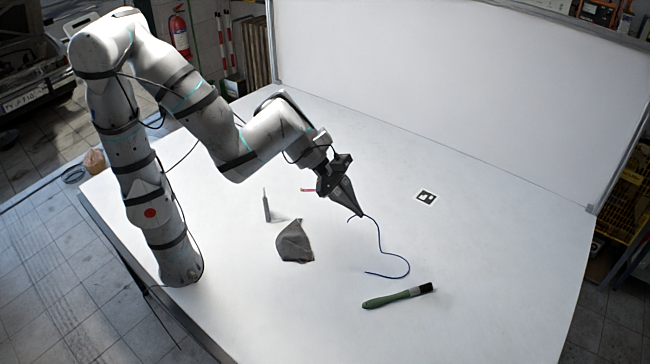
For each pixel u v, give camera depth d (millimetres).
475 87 1445
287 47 2007
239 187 1453
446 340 958
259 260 1175
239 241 1236
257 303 1051
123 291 2002
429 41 1466
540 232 1267
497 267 1150
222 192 1429
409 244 1233
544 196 1423
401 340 963
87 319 1826
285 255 1170
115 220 1295
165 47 664
